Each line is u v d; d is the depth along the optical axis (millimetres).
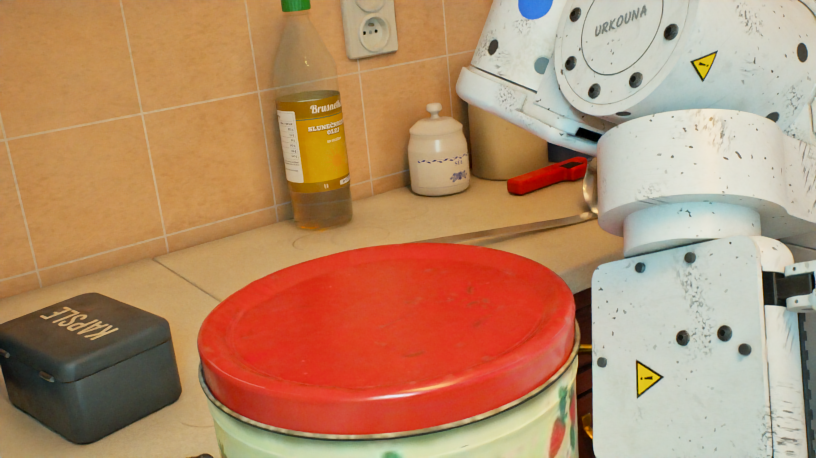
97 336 666
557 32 380
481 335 352
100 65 988
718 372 308
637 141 332
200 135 1073
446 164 1177
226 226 1118
